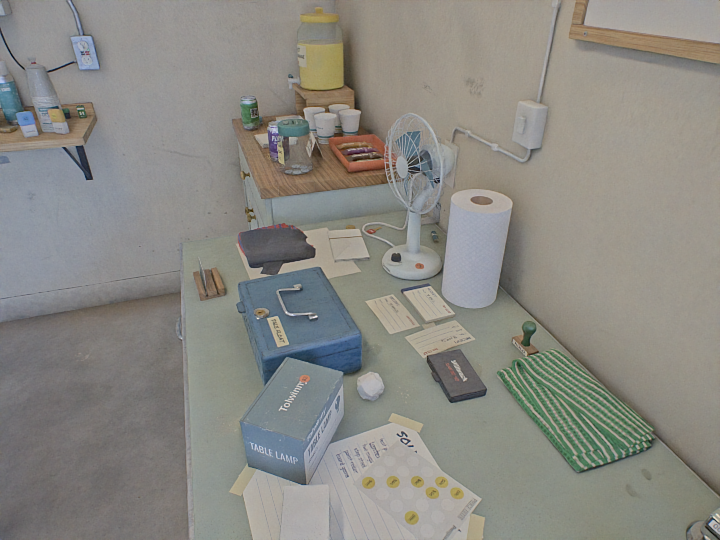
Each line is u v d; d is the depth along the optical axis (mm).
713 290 662
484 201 1023
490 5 1029
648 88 706
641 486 700
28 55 1784
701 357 696
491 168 1126
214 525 648
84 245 2187
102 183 2083
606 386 887
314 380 739
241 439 767
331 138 1698
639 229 761
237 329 1002
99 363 2005
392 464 726
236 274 1183
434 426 791
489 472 719
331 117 1754
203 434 775
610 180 800
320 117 1755
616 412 786
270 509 667
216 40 1957
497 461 735
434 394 851
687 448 743
